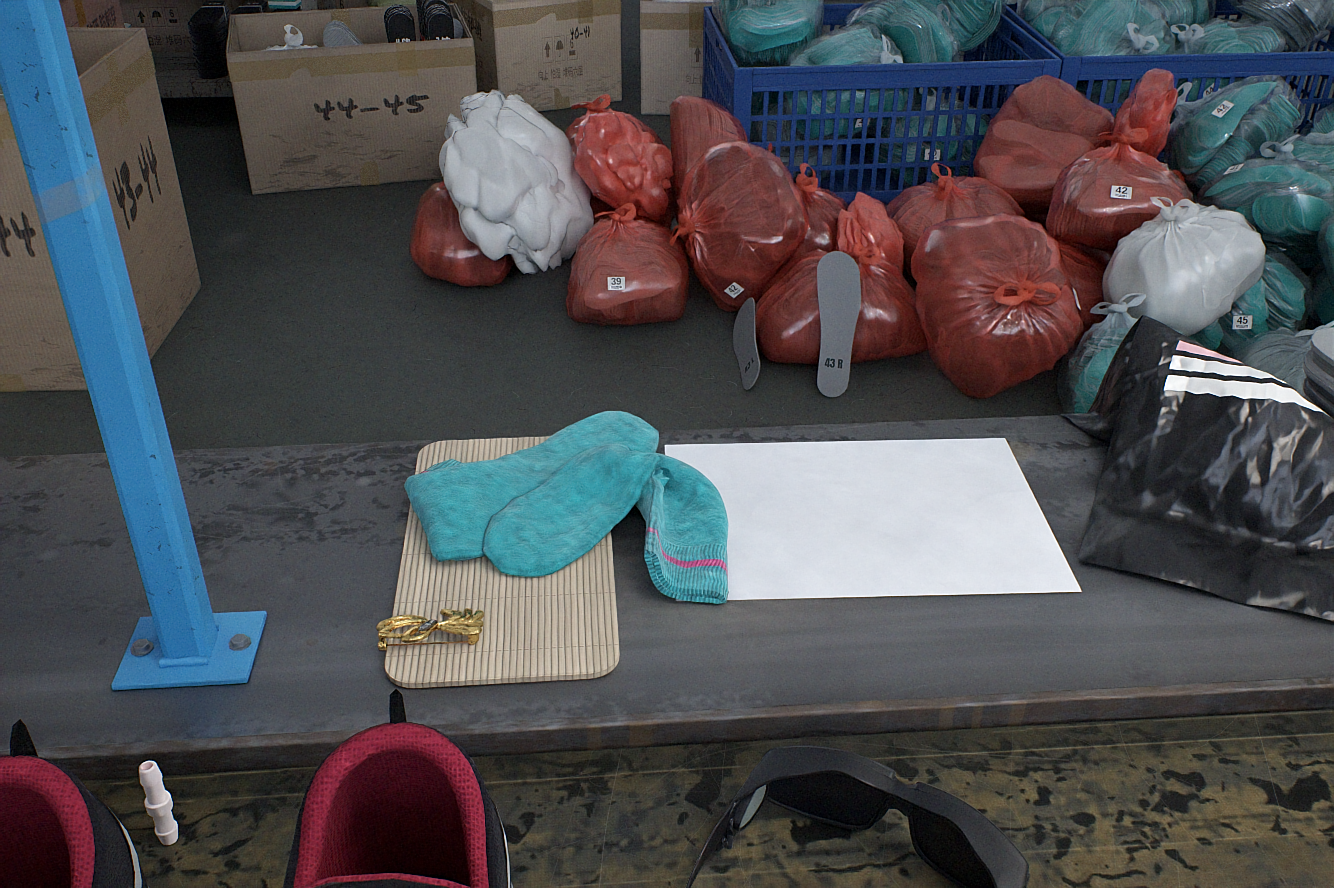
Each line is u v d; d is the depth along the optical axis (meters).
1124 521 0.781
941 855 0.568
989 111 3.113
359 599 0.732
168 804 0.571
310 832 0.462
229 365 2.506
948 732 0.645
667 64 3.745
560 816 0.598
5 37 0.503
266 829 0.591
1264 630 0.713
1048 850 0.583
